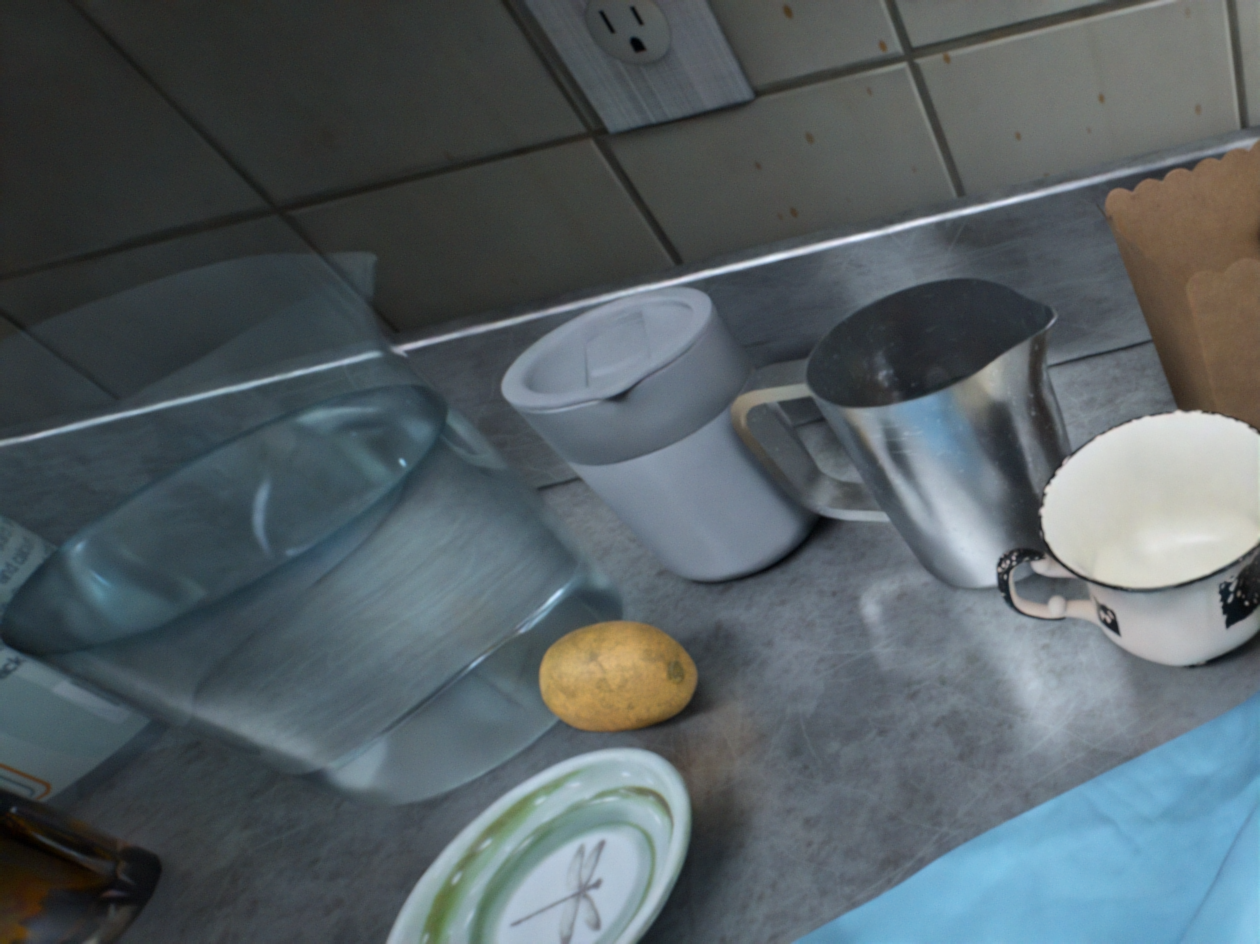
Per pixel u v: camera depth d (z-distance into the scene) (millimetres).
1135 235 347
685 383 321
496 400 432
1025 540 336
